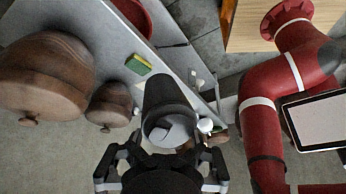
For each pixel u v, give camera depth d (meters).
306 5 0.653
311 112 0.500
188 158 0.182
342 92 0.474
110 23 0.528
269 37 0.782
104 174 0.159
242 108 0.501
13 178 0.571
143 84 0.804
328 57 0.447
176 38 1.077
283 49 0.640
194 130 0.256
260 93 0.499
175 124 0.228
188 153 0.191
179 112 0.225
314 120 0.487
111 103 0.670
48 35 0.474
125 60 0.658
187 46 1.134
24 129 0.631
